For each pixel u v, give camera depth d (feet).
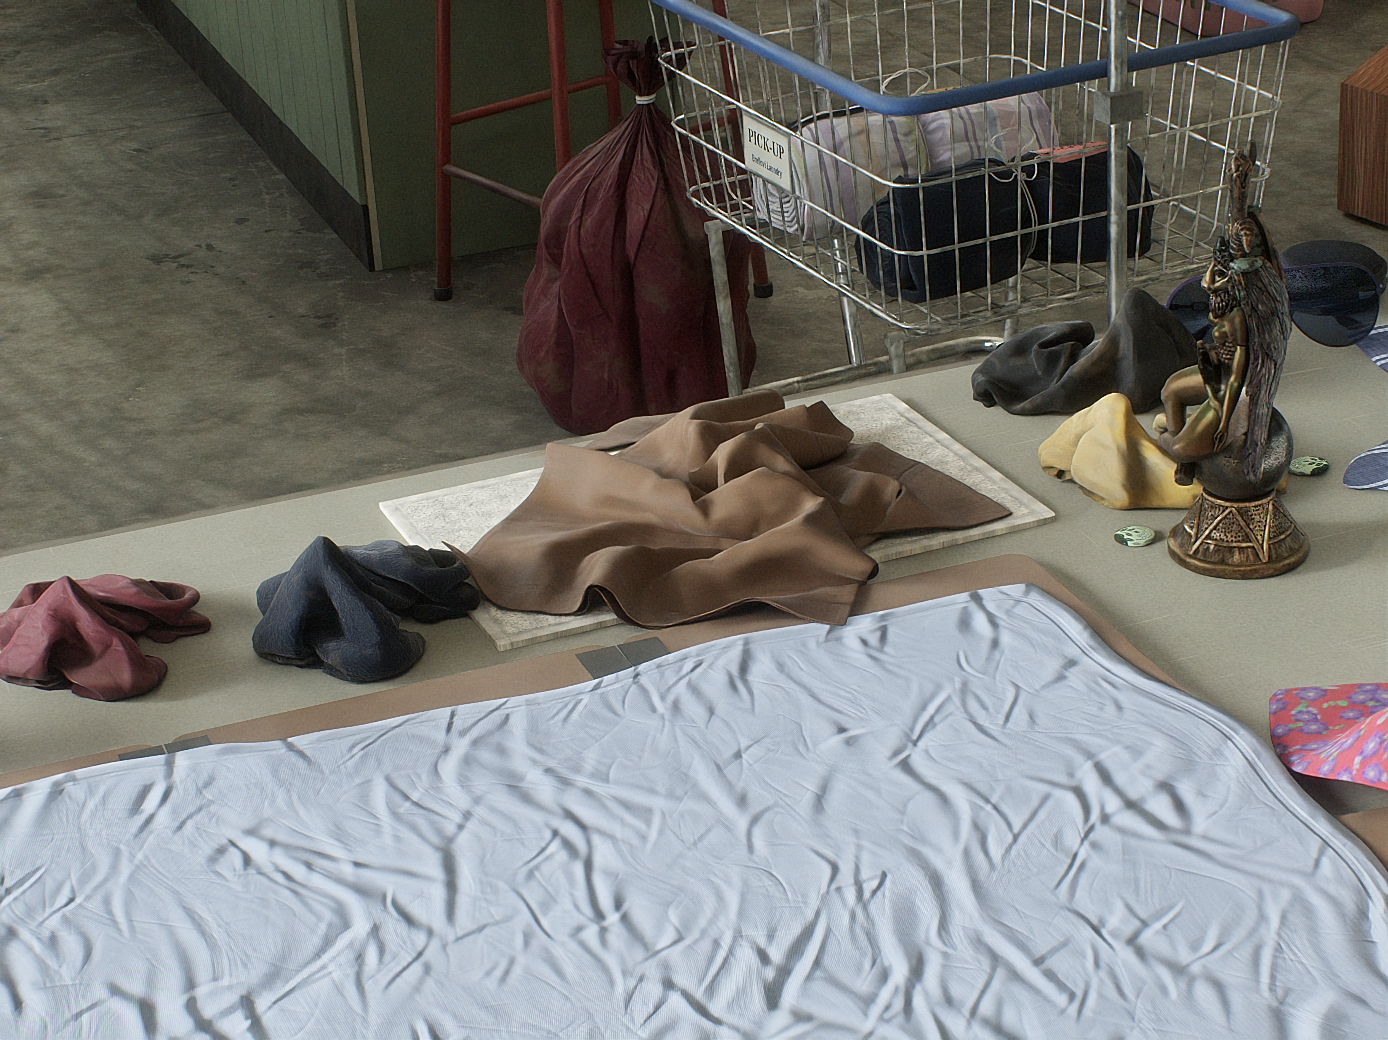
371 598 5.647
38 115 19.123
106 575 5.950
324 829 5.095
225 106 19.027
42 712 5.603
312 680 5.657
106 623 5.638
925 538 6.028
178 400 14.648
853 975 4.609
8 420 14.542
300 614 5.639
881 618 5.677
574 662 5.598
